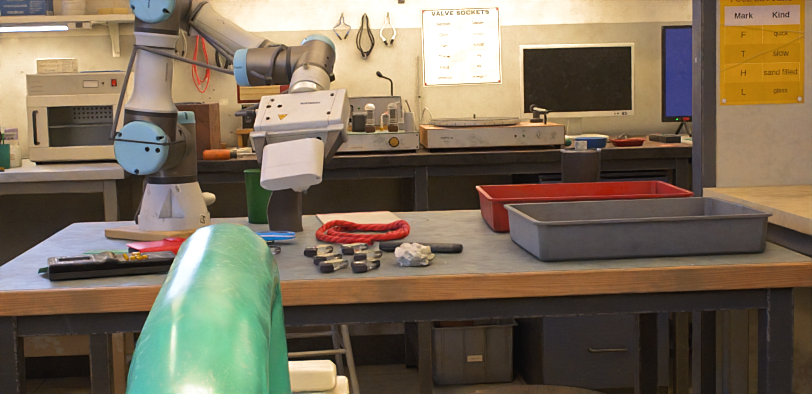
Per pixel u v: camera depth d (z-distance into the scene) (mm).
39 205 4254
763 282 1697
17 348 1678
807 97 2388
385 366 4354
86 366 4320
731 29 2364
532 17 4288
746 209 1869
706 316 2417
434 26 4269
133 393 241
